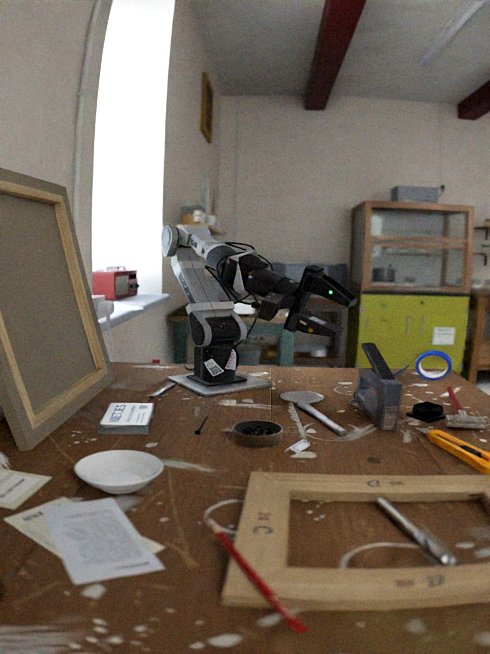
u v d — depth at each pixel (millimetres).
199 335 960
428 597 305
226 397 911
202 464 609
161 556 397
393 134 3836
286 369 1141
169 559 392
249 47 2780
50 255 864
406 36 2428
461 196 3899
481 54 2533
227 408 845
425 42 2484
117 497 510
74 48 897
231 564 366
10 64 663
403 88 3456
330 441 691
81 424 743
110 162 1905
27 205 800
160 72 1816
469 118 3699
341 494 503
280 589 329
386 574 344
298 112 3852
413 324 3536
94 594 328
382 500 487
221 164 3983
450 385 992
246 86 3610
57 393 781
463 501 491
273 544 399
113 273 1669
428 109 3766
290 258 4101
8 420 614
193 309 985
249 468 599
